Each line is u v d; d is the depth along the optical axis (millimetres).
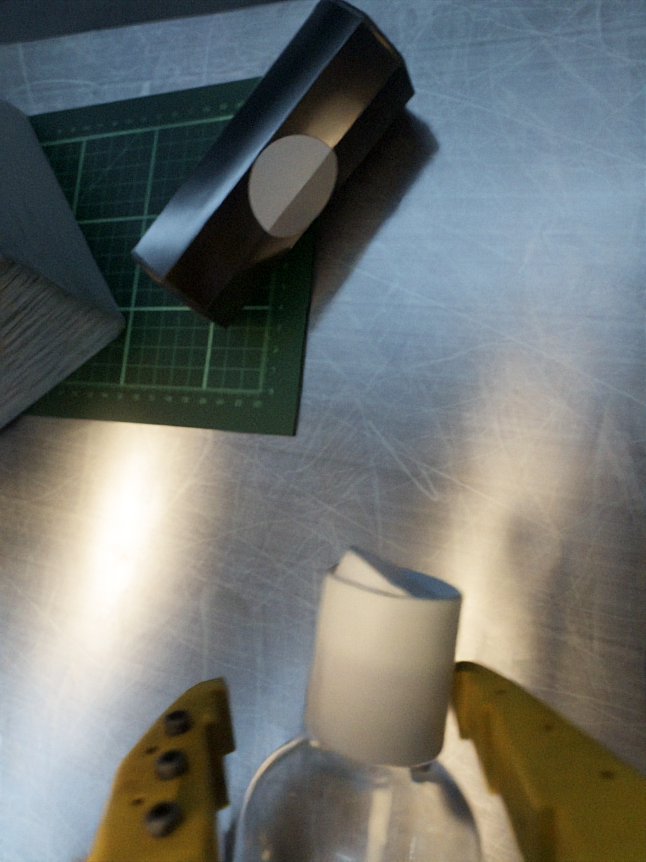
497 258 250
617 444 225
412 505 250
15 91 371
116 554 301
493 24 264
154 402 302
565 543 228
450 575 241
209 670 275
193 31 325
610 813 61
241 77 310
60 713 302
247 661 269
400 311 263
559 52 252
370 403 263
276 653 264
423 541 247
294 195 244
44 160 347
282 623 265
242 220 243
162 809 66
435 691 87
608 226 236
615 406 227
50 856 294
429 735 87
